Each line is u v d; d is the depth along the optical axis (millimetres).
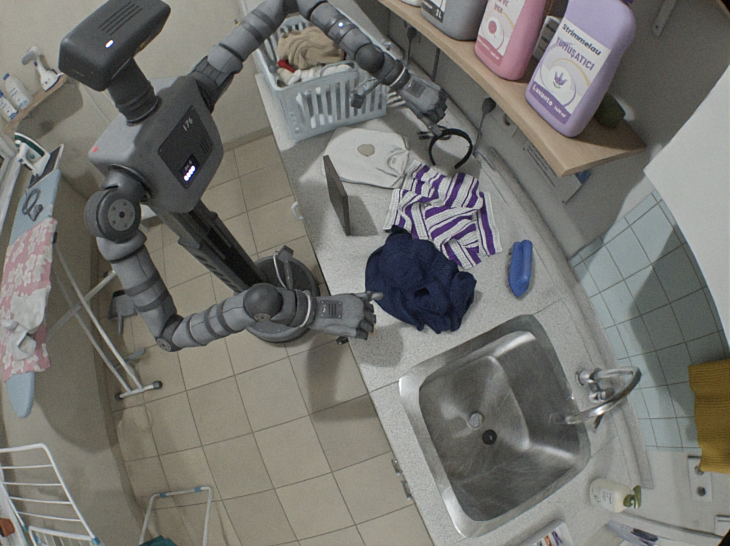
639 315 546
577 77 306
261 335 1430
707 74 204
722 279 162
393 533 1234
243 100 1840
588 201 627
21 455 645
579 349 713
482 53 450
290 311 493
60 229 1468
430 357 725
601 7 206
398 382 705
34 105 883
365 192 903
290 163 954
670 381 461
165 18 315
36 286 806
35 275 825
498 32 384
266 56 1115
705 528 229
